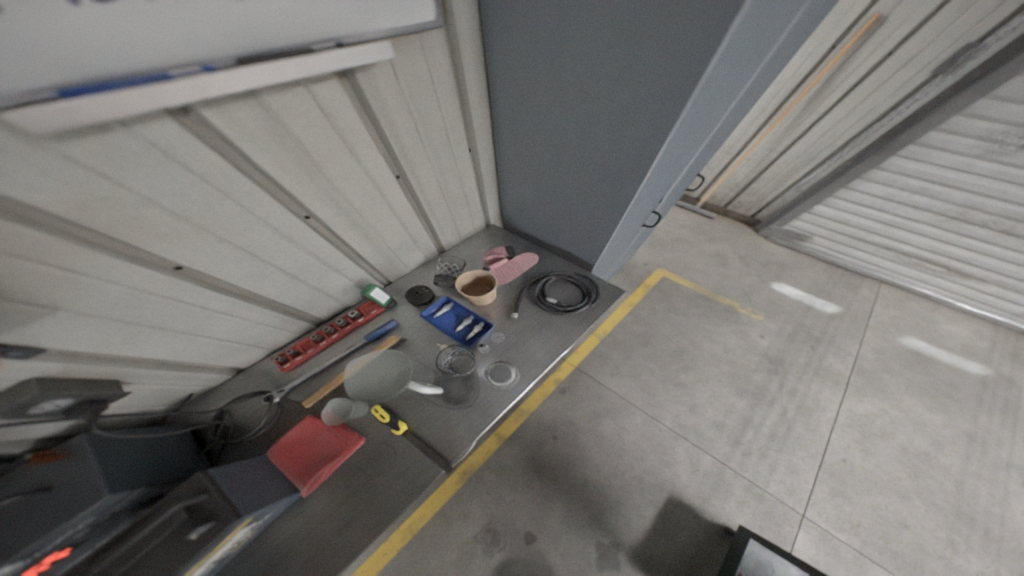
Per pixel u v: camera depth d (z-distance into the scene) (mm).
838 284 1854
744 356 1544
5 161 278
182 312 496
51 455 430
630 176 563
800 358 1538
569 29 422
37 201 308
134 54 279
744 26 347
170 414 552
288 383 671
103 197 339
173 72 290
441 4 453
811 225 1884
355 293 779
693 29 342
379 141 541
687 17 337
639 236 1219
